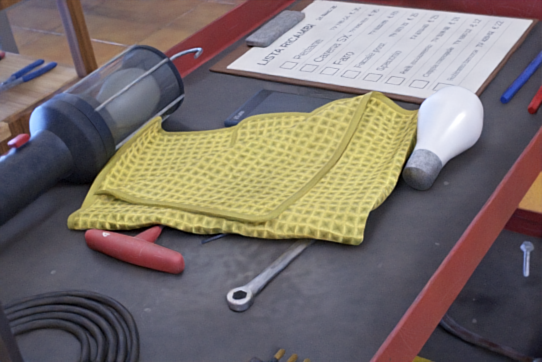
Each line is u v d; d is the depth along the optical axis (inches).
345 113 28.53
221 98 33.77
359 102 28.67
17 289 24.82
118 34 91.71
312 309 22.28
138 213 26.26
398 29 36.73
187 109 33.36
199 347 21.64
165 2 98.44
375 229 24.89
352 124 28.27
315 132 28.37
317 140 28.20
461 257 21.87
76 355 22.02
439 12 37.72
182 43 35.87
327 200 25.18
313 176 26.74
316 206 24.86
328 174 26.91
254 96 32.76
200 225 25.47
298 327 21.76
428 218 24.99
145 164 29.84
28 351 22.41
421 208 25.47
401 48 35.01
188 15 93.72
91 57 59.15
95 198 27.93
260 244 25.05
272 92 32.81
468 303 38.49
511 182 24.17
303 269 23.76
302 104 31.60
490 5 37.11
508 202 24.33
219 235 25.52
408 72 33.02
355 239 23.92
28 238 27.06
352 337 21.17
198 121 32.35
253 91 33.91
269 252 24.66
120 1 100.97
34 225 27.67
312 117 28.71
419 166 25.69
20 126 55.48
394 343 19.22
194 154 29.95
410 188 26.47
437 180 26.64
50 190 29.45
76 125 27.71
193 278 24.11
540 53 32.61
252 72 35.10
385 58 34.40
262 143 28.53
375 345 20.82
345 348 20.88
